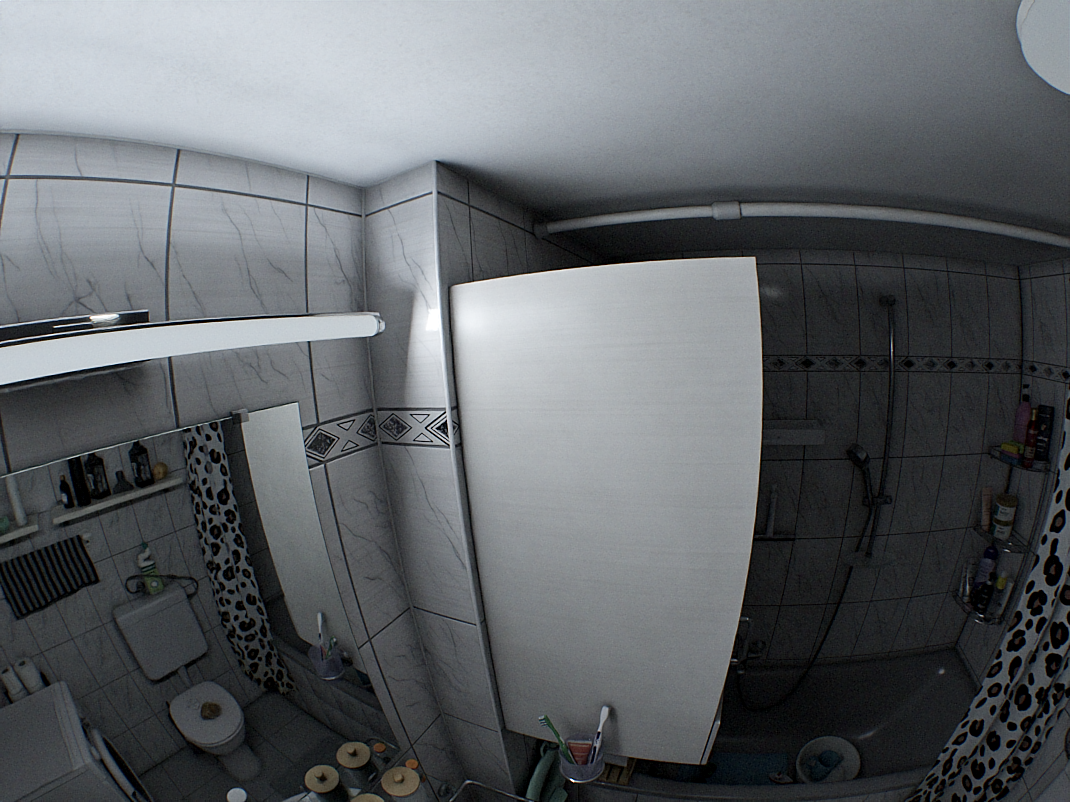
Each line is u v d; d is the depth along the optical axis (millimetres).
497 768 706
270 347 449
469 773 755
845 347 1133
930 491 1038
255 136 333
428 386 579
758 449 441
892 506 1115
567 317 507
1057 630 323
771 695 1313
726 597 479
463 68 305
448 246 563
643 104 387
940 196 460
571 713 613
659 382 476
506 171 593
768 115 371
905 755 780
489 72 317
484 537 610
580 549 551
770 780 1056
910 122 282
